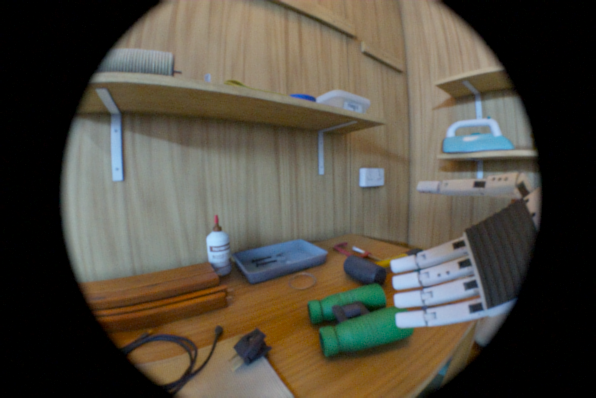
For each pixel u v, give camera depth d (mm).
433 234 1170
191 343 308
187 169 593
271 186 748
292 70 765
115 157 484
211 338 329
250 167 700
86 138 442
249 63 671
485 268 146
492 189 172
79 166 438
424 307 371
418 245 1251
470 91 895
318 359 288
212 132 625
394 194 1186
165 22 514
